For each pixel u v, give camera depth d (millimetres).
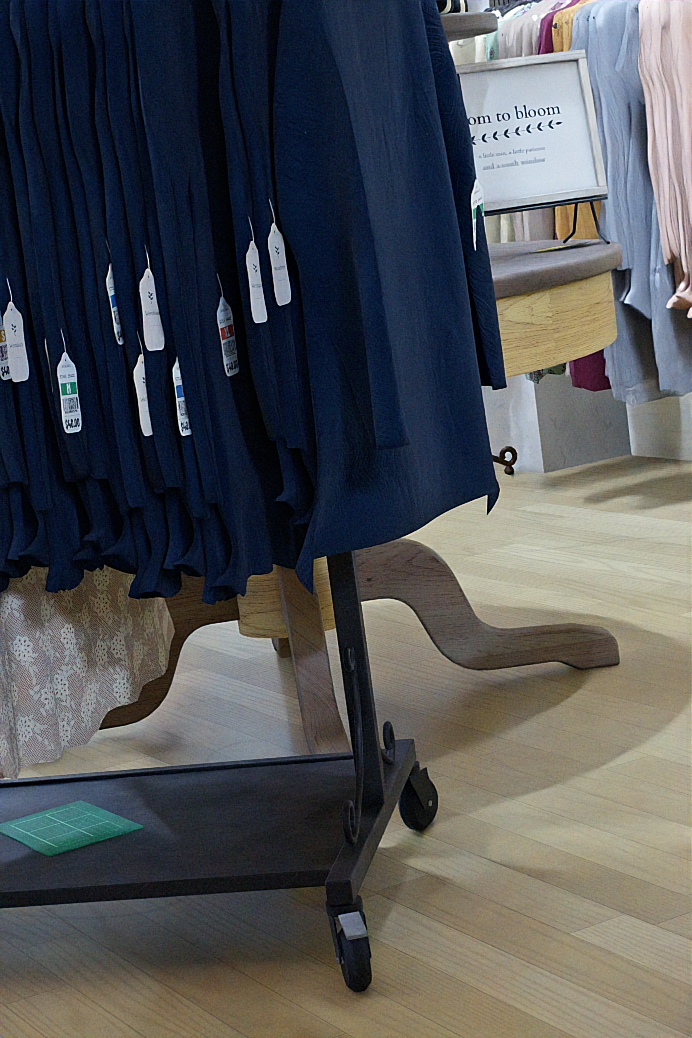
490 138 3553
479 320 2789
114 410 2420
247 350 2540
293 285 2424
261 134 2371
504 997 2390
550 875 2756
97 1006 2519
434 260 2643
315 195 2373
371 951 2578
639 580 4399
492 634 3721
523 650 3731
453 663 3919
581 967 2445
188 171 2394
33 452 2466
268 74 2400
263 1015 2428
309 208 2374
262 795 2832
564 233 5001
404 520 2513
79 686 2735
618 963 2442
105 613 2821
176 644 3669
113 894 2537
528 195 3570
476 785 3174
